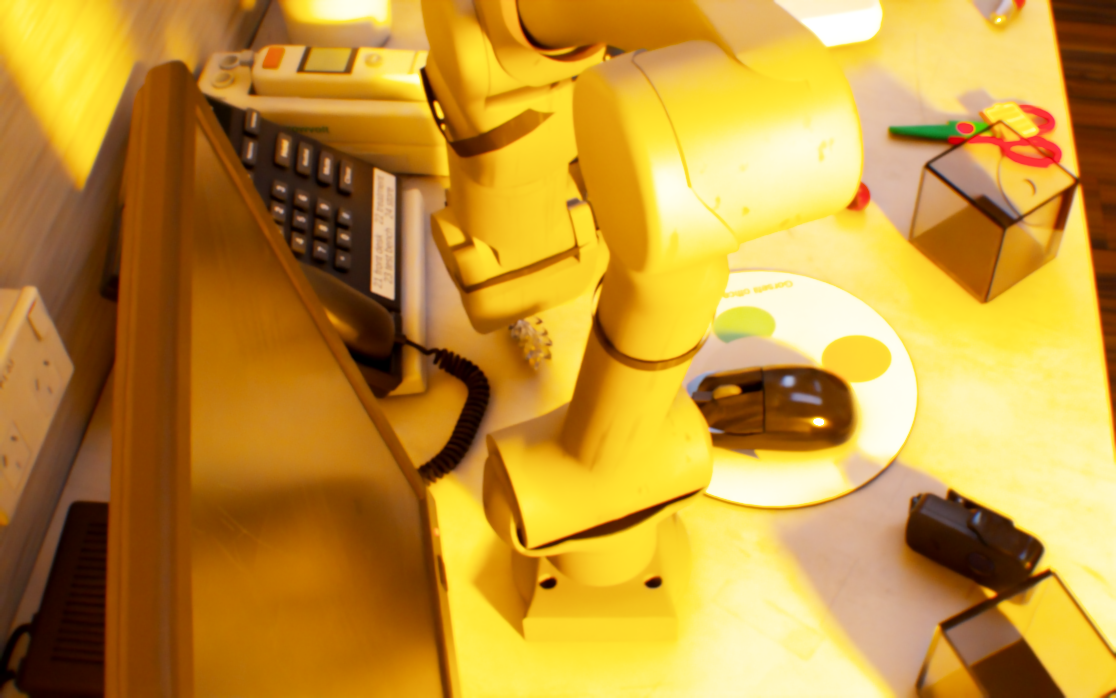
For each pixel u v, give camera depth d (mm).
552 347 954
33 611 841
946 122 1077
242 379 504
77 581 793
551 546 780
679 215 411
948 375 922
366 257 954
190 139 509
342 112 1020
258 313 546
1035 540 784
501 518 748
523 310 879
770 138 412
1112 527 840
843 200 435
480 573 846
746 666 798
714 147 408
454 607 832
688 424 745
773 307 962
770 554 844
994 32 1146
